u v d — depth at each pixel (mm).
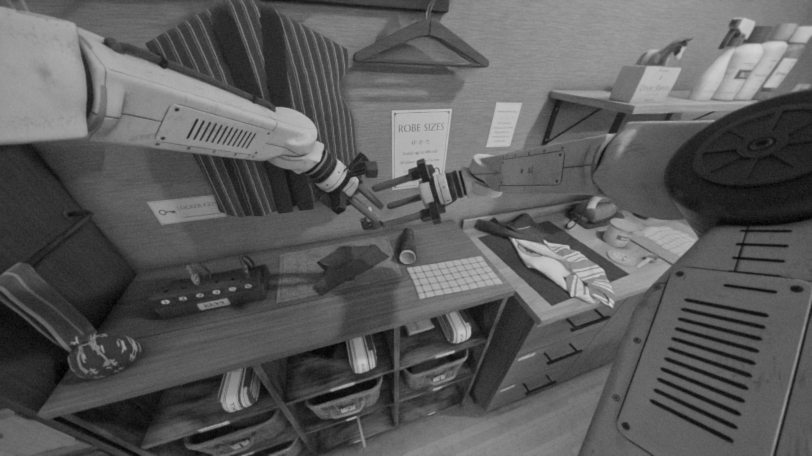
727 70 774
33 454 546
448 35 628
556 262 915
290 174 679
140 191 671
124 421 621
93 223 668
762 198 153
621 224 1018
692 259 175
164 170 661
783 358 125
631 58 905
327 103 617
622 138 273
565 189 339
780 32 740
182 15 517
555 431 1222
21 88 158
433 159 889
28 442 521
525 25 733
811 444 108
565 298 804
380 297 725
